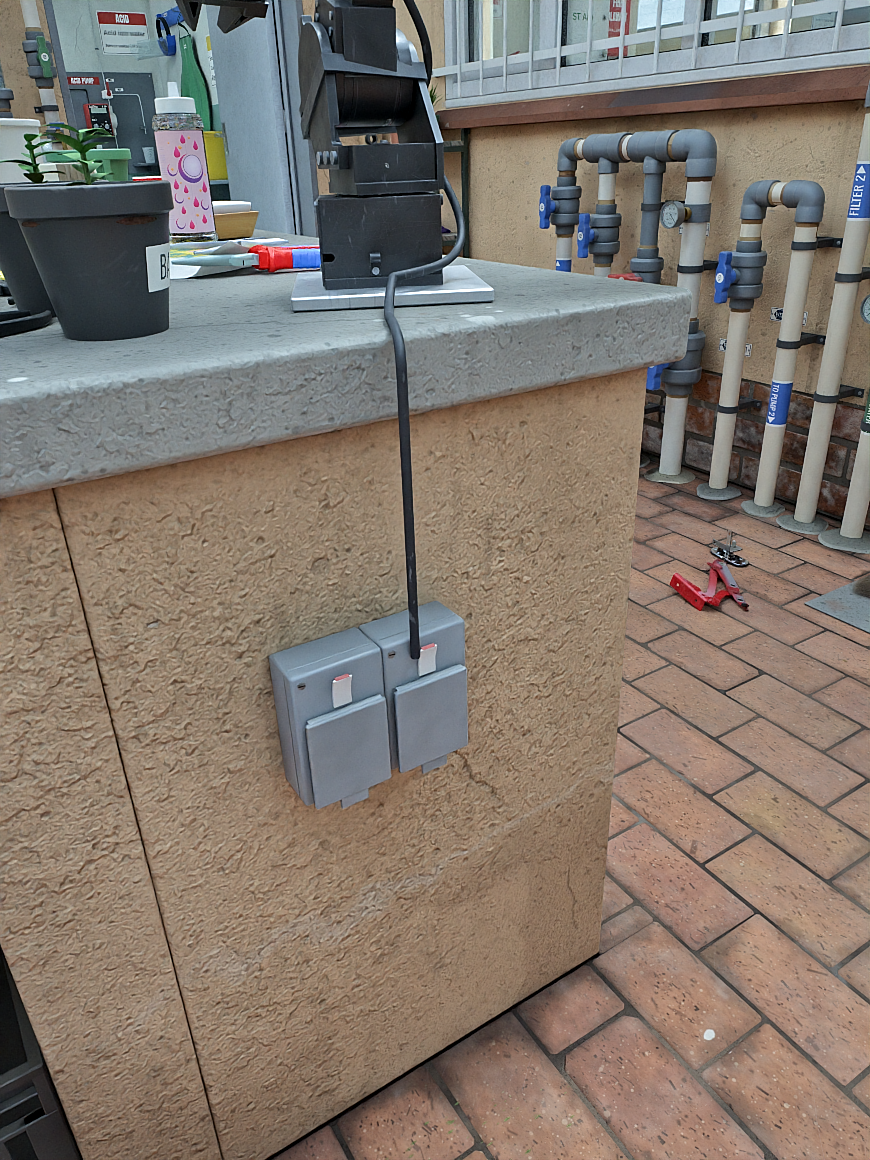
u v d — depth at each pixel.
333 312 0.643
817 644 1.698
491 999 0.968
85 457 0.485
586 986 1.023
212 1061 0.758
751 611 1.825
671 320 0.693
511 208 3.025
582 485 0.737
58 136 0.530
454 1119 0.887
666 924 1.102
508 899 0.912
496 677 0.770
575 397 0.695
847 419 2.146
